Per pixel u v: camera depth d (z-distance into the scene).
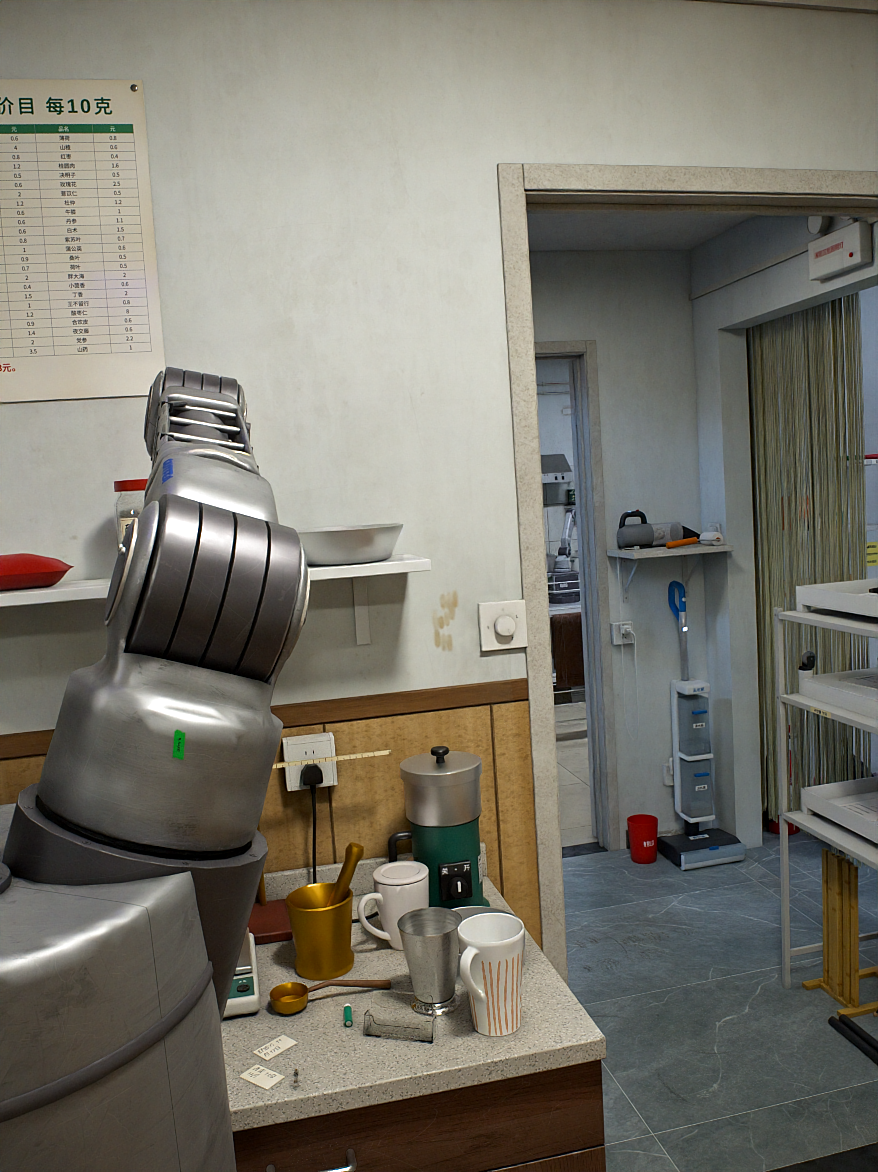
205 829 0.667
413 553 1.678
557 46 1.660
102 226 1.517
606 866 3.869
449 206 1.641
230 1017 1.305
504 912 1.483
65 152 1.496
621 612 3.951
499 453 1.697
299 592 0.701
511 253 1.662
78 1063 0.550
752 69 1.743
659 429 3.922
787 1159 2.124
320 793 1.672
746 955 3.066
